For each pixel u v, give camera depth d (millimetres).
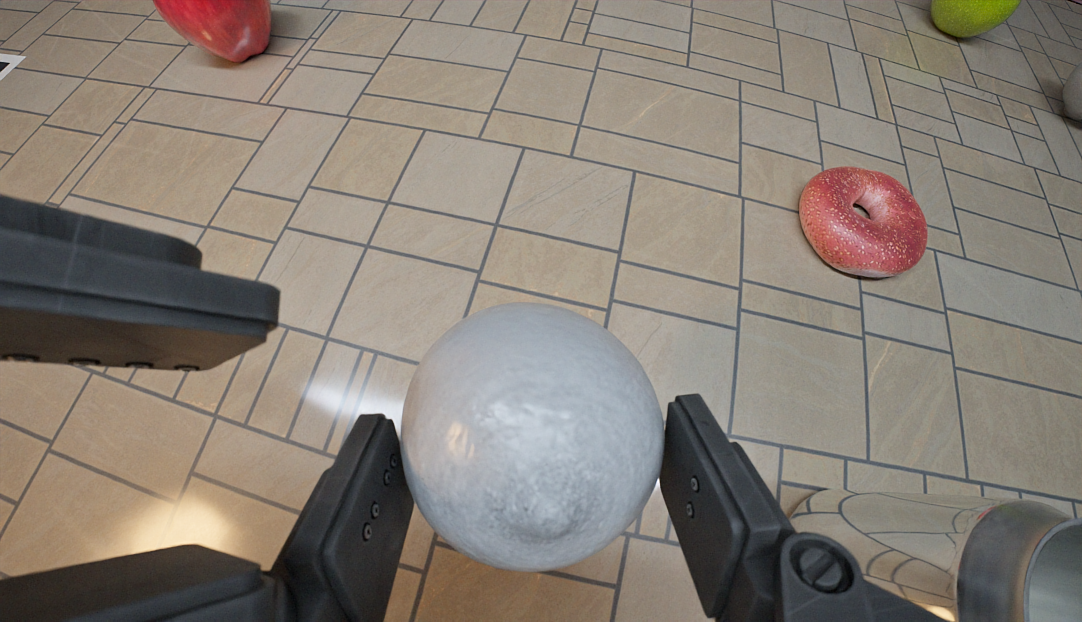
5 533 169
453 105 294
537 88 304
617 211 263
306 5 342
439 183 265
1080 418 220
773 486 201
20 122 277
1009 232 277
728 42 343
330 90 297
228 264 236
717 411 215
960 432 214
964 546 103
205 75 302
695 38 342
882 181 261
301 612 57
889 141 307
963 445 211
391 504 87
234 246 241
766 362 227
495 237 251
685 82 316
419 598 174
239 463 192
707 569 73
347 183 262
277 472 192
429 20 335
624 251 251
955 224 277
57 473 182
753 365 226
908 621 51
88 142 270
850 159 295
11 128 274
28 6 341
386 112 289
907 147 306
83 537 172
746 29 354
